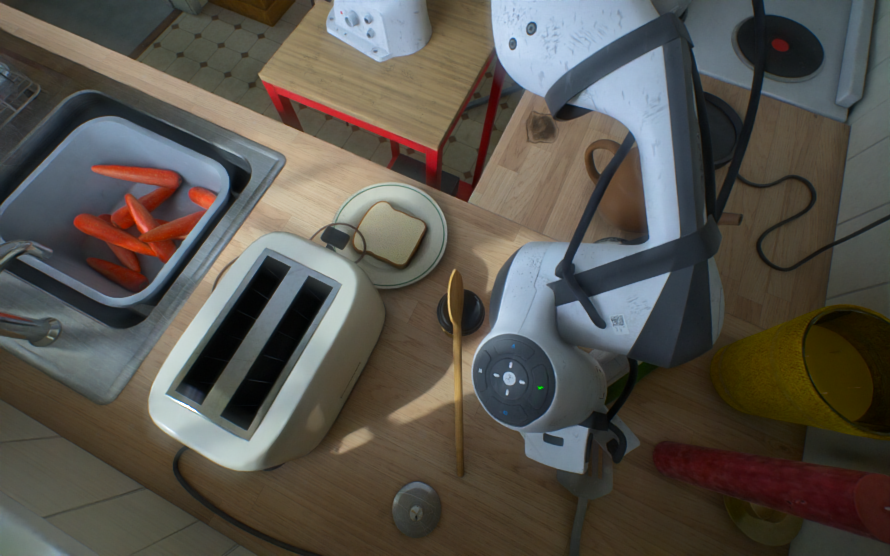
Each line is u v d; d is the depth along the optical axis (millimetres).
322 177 686
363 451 540
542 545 506
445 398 565
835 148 723
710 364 587
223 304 412
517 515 517
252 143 703
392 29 717
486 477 532
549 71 274
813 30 821
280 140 711
